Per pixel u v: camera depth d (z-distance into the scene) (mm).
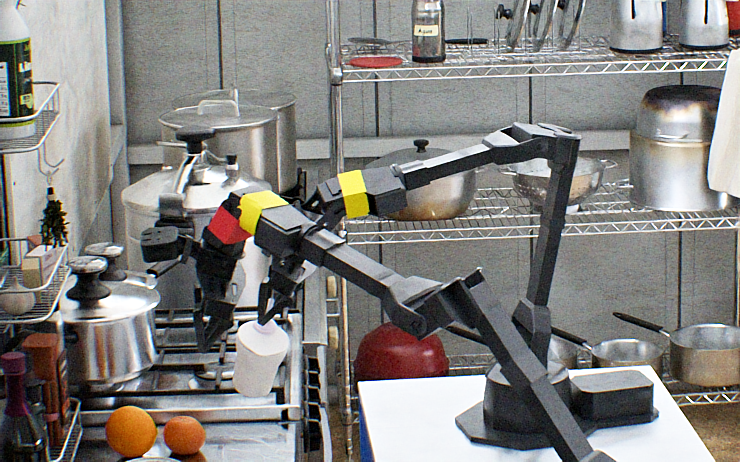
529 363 2234
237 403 3000
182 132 3609
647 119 5258
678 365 5351
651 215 5696
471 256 5672
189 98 4742
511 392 2778
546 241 2777
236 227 2379
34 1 3682
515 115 5594
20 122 2553
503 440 2759
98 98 4712
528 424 2779
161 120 4279
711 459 2696
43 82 2763
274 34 5478
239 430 2932
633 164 5311
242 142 4229
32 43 3645
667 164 5213
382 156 5534
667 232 5712
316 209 2718
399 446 2764
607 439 2782
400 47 5520
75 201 4218
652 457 2709
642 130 5285
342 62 5514
